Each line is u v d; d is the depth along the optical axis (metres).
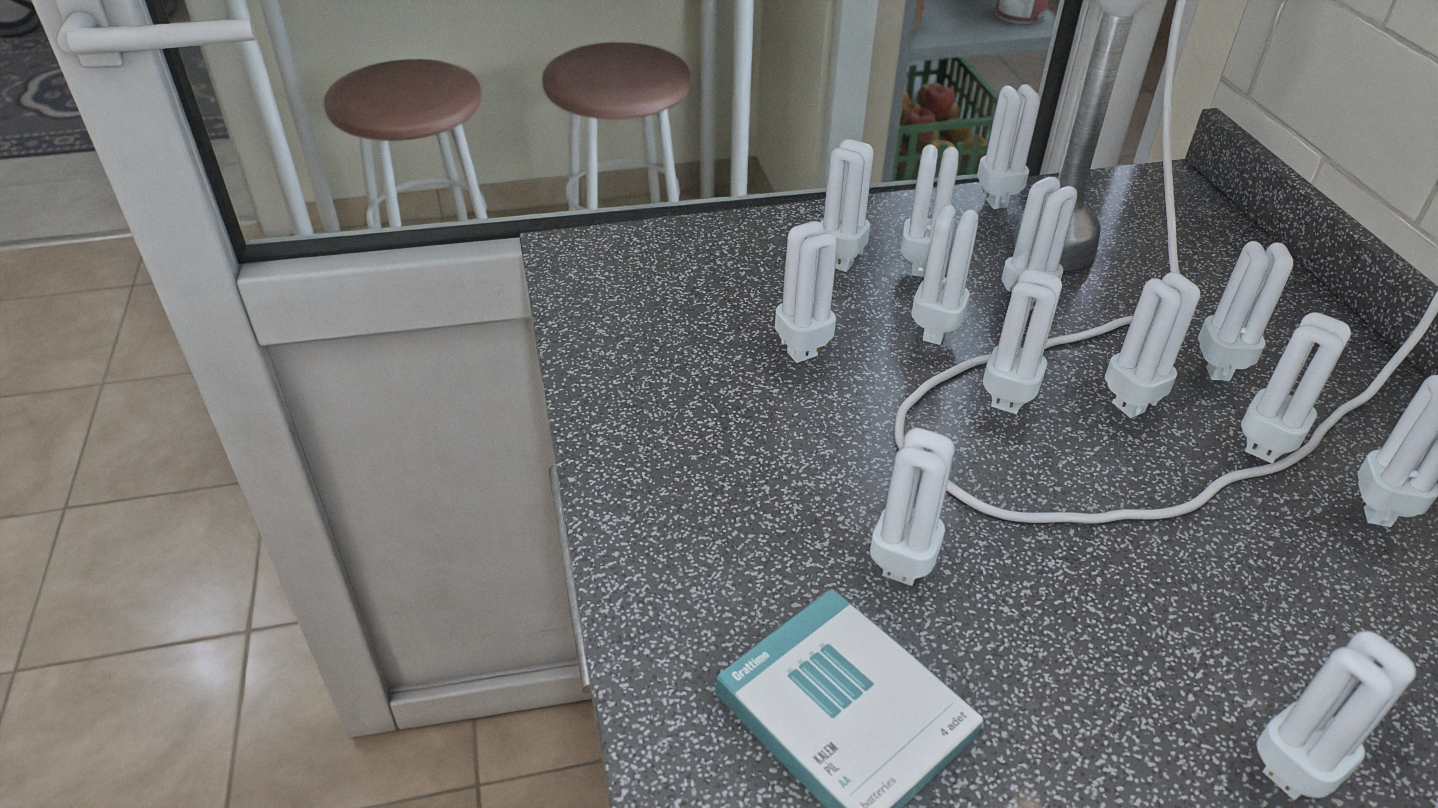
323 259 0.997
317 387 1.099
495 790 1.447
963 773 0.511
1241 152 0.884
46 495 1.839
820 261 0.684
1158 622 0.578
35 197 2.557
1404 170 0.747
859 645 0.543
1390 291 0.754
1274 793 0.505
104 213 2.508
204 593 1.687
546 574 1.371
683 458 0.667
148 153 0.873
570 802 1.436
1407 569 0.608
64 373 2.078
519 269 1.019
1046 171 1.086
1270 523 0.633
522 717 1.530
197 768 1.465
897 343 0.756
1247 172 0.881
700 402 0.706
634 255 0.834
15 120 2.837
